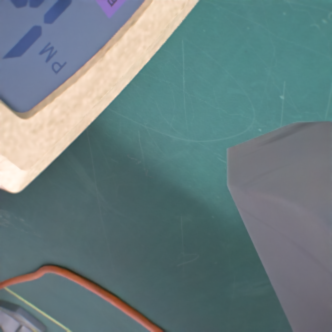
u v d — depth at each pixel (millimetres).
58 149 200
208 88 328
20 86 188
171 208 474
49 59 191
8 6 182
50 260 797
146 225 529
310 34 261
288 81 291
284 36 270
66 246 708
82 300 880
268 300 516
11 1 182
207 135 365
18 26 184
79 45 196
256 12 268
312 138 97
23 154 191
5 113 185
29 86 190
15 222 741
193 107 350
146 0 205
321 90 284
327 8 246
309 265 79
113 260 656
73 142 473
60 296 937
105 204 540
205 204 438
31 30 187
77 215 603
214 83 322
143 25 205
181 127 373
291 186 79
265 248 91
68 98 195
